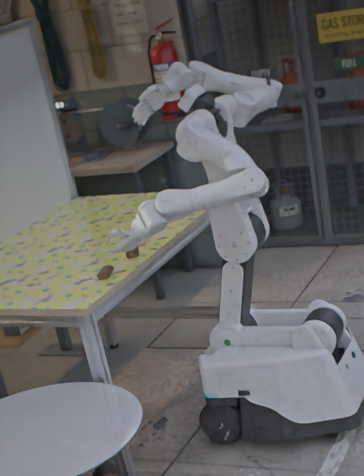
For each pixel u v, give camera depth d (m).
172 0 4.944
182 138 3.128
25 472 2.765
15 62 4.057
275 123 5.425
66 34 5.277
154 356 4.635
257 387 3.527
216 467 3.593
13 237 4.064
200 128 3.127
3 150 4.006
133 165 4.934
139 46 5.143
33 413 3.111
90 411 3.048
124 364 4.612
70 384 3.265
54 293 3.302
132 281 3.394
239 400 3.583
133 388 4.351
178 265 5.748
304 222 6.000
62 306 3.167
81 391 3.197
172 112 5.075
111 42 5.195
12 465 2.817
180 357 4.568
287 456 3.572
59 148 4.379
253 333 3.599
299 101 5.250
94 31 5.161
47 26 5.248
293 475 3.446
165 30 5.040
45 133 4.275
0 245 3.986
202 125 3.151
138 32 5.102
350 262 5.317
